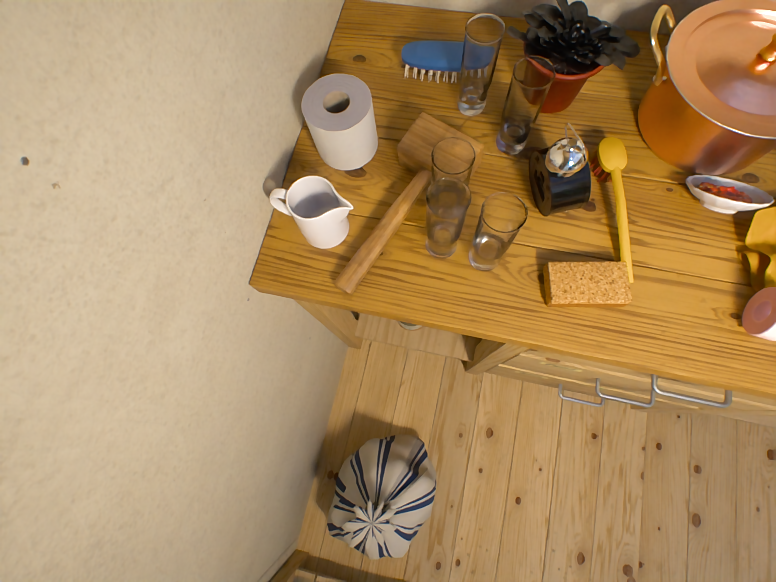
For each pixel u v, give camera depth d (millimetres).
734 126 514
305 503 1328
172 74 391
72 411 357
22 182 278
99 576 434
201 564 669
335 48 746
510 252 615
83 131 314
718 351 558
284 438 970
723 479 1305
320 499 1361
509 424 1390
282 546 1151
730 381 546
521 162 657
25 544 338
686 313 575
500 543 1295
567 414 1387
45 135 286
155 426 476
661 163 641
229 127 500
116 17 321
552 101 647
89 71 308
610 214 623
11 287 285
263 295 694
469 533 1307
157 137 389
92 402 377
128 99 348
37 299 305
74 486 376
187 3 391
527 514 1312
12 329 292
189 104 422
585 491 1319
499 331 584
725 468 1313
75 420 362
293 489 1145
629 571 1253
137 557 493
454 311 596
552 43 575
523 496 1327
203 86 438
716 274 588
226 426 657
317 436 1304
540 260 609
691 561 1250
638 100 676
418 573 1285
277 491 1000
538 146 663
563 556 1274
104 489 415
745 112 525
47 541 359
